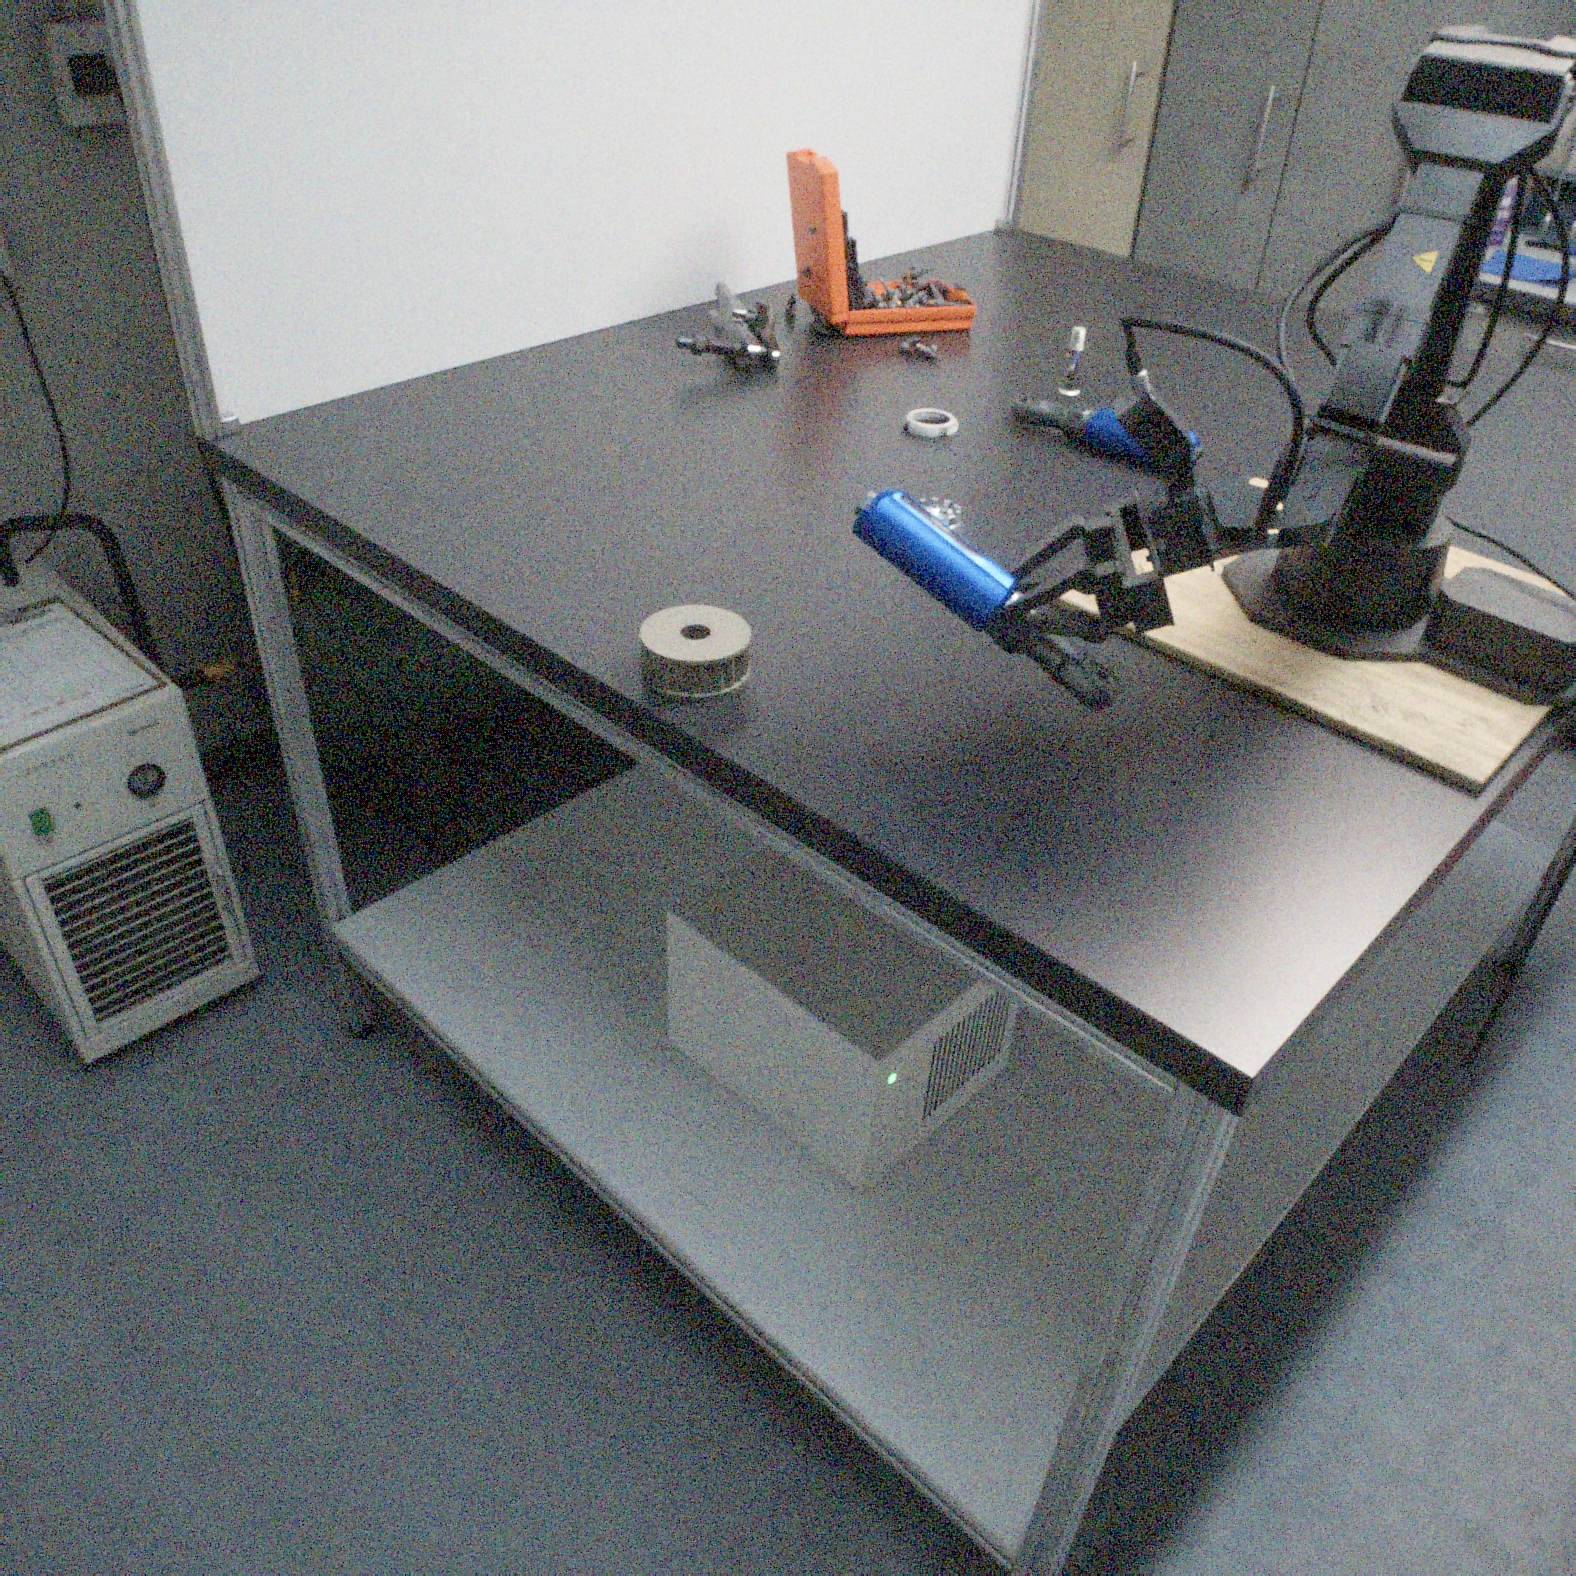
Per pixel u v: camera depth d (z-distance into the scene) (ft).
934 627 3.585
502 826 7.501
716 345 5.085
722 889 4.943
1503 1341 5.116
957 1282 4.429
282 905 6.895
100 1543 4.310
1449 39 2.776
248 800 7.600
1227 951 2.591
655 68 5.139
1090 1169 4.826
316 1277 5.162
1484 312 7.595
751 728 3.156
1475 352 5.810
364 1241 5.304
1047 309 6.013
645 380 5.046
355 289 4.643
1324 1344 5.090
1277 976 2.539
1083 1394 3.157
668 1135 4.880
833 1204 4.664
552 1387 4.842
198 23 3.881
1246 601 3.642
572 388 4.949
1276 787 3.046
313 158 4.323
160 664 6.235
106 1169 5.520
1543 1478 4.671
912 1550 4.420
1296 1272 5.349
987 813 2.923
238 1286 5.113
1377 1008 5.546
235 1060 6.036
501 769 7.940
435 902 5.858
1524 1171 5.795
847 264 5.340
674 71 5.210
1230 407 5.075
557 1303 5.120
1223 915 2.677
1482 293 7.473
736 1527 4.461
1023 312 5.958
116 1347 4.879
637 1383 4.869
